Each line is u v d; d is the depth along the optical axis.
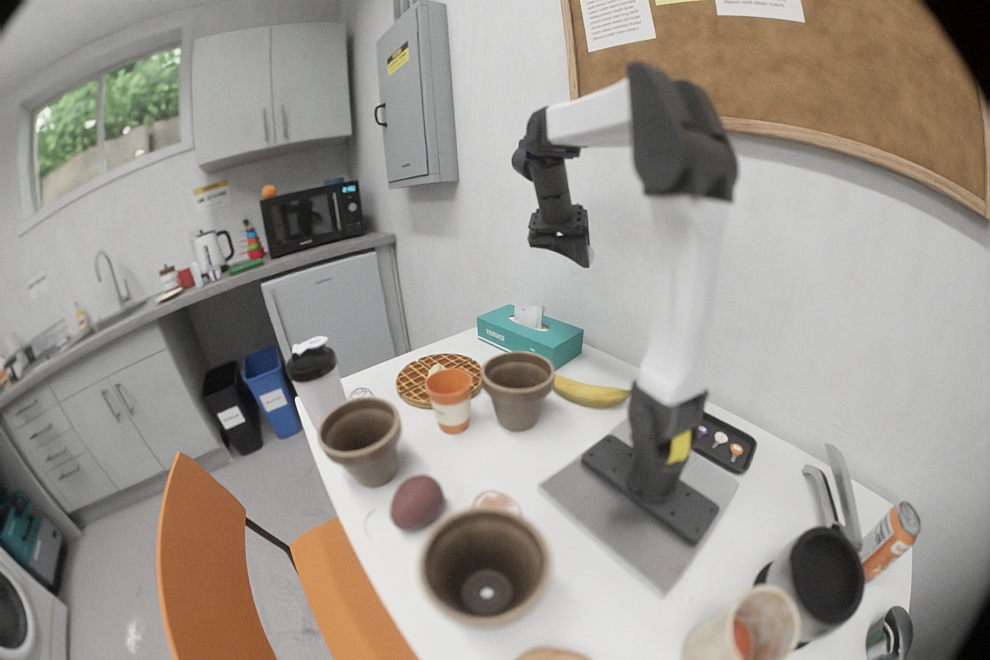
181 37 0.702
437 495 0.354
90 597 0.436
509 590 0.277
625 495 0.355
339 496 0.402
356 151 1.518
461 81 0.731
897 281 0.169
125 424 0.893
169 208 1.119
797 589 0.140
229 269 1.167
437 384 0.517
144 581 0.659
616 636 0.218
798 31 0.124
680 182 0.199
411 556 0.325
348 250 1.325
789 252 0.322
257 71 0.904
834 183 0.216
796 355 0.356
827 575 0.138
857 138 0.146
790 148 0.253
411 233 1.306
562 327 0.684
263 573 0.866
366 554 0.325
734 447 0.394
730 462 0.378
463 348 0.755
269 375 1.361
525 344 0.665
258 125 1.047
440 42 0.673
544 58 0.512
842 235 0.235
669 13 0.265
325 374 0.463
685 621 0.210
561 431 0.494
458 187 0.941
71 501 0.665
